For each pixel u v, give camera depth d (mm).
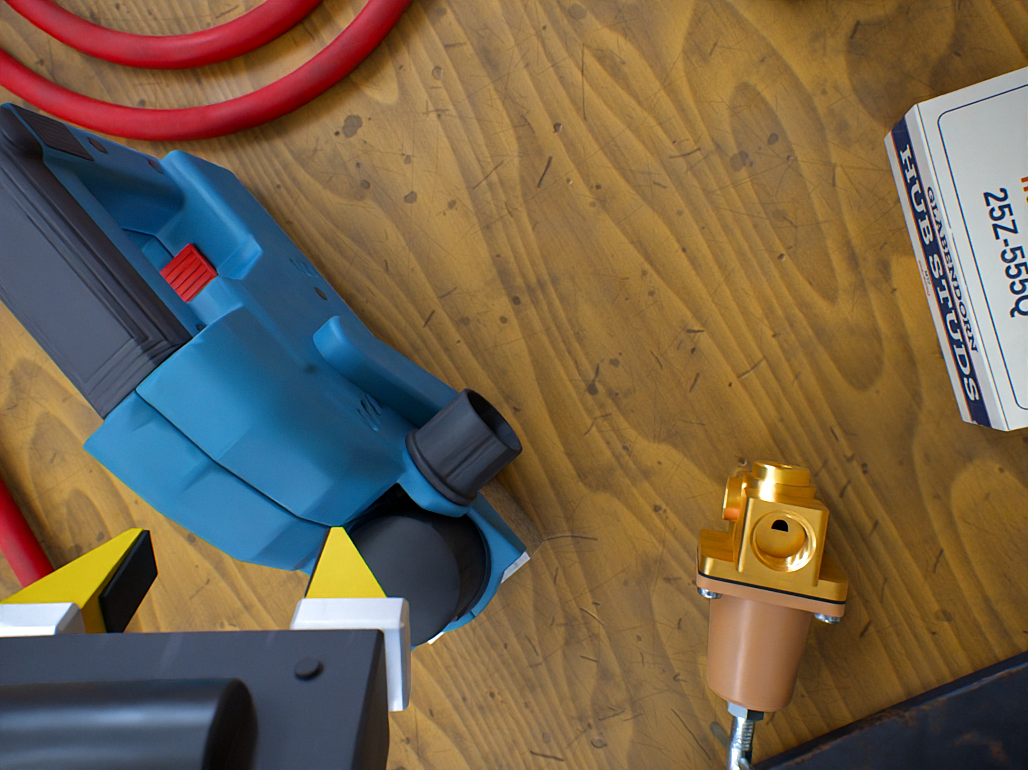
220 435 286
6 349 471
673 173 398
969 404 362
